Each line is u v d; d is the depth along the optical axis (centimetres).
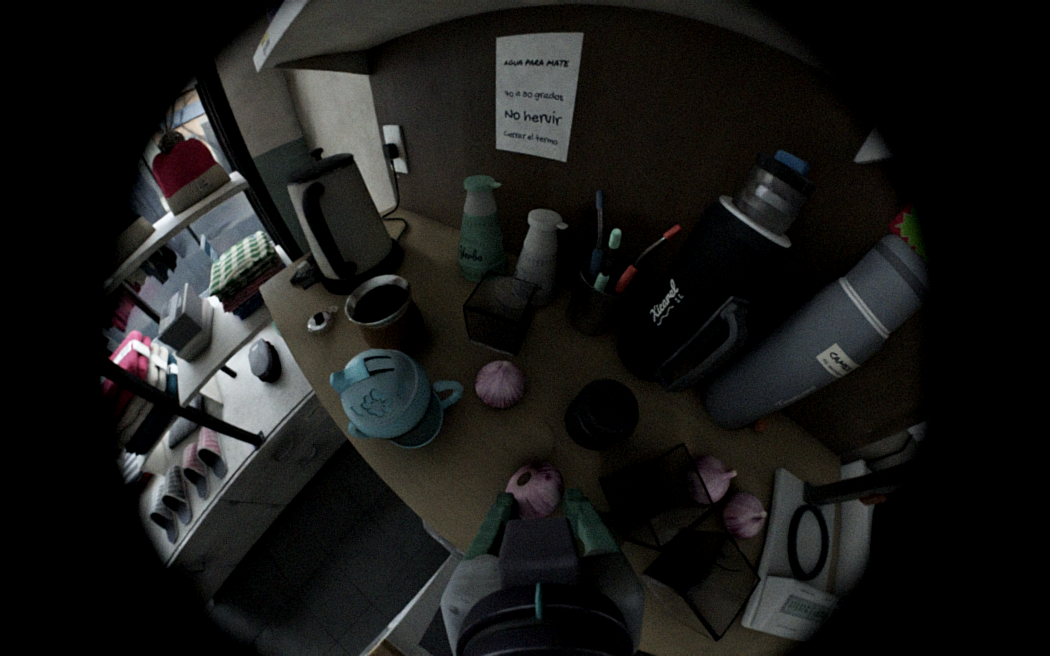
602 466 25.7
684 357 25.7
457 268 44.2
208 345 38.3
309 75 37.1
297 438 67.1
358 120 43.6
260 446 53.3
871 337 9.4
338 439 88.1
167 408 24.4
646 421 29.3
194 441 46.0
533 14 15.0
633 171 24.7
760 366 21.3
